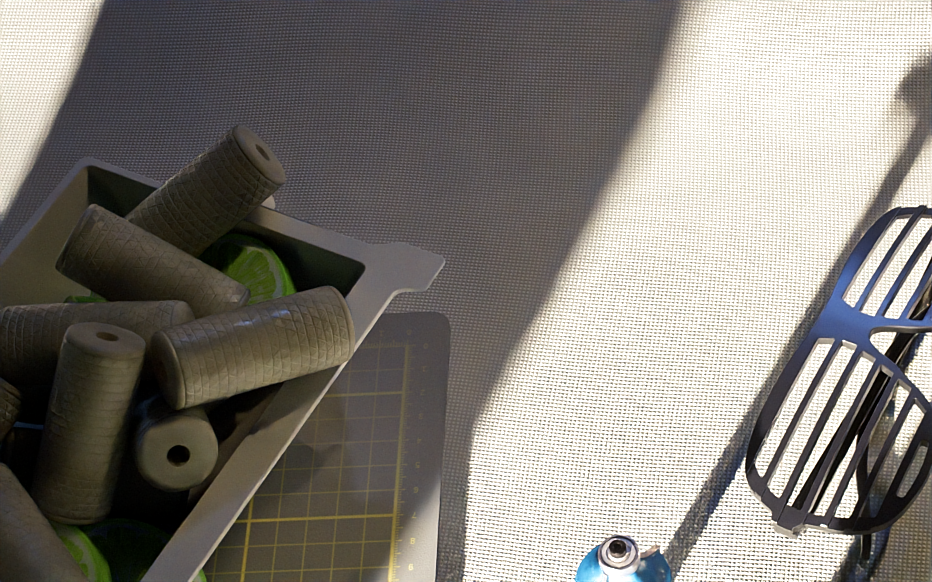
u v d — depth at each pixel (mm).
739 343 766
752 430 744
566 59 851
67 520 669
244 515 739
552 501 735
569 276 791
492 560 723
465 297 789
